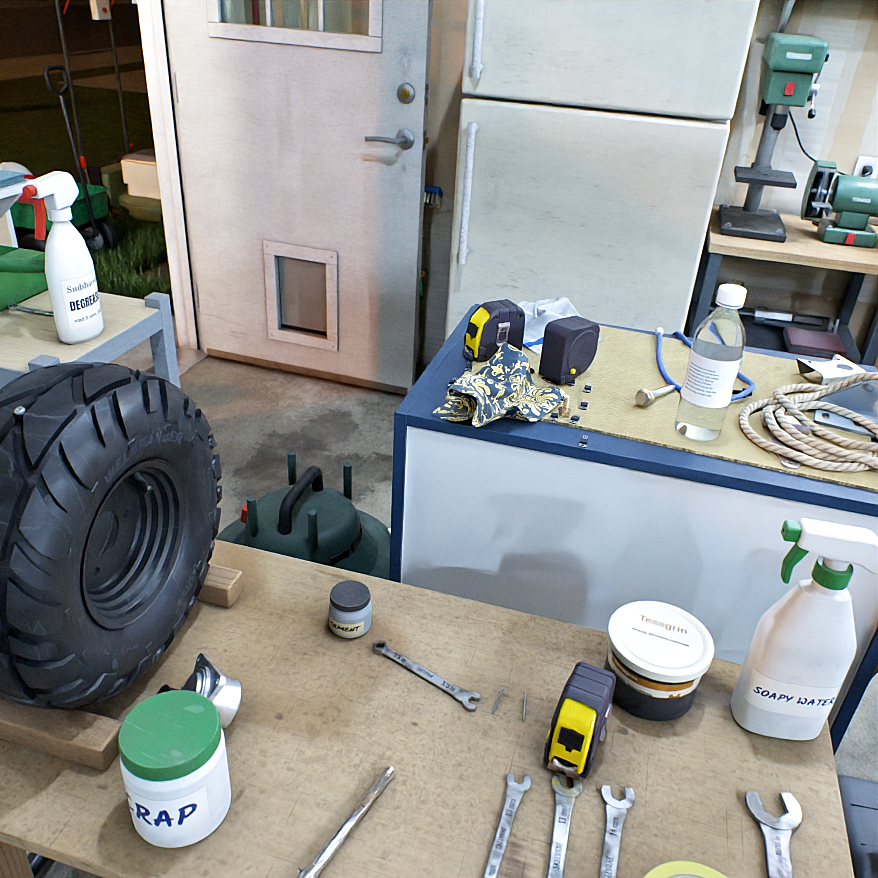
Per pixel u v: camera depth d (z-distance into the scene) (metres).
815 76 2.505
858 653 1.093
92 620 0.771
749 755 0.847
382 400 3.088
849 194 2.350
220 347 3.269
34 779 0.775
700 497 1.045
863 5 2.385
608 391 1.184
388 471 2.658
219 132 2.819
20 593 0.665
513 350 1.147
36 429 0.692
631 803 0.783
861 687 1.104
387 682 0.905
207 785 0.704
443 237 3.097
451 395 1.053
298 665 0.919
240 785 0.782
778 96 2.257
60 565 0.690
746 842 0.760
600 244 2.209
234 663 0.916
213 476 0.926
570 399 1.154
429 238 3.115
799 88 2.234
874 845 1.539
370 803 0.764
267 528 1.484
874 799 1.628
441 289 3.204
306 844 0.733
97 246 4.212
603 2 1.928
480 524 1.167
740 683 0.874
